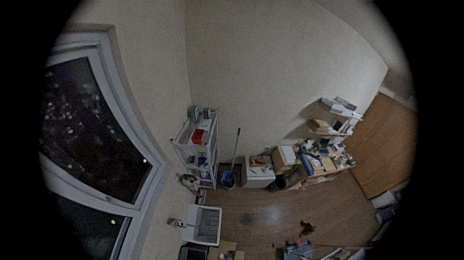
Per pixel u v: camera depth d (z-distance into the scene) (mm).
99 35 116
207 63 812
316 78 779
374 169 801
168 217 536
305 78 806
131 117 374
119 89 281
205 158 1046
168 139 660
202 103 1091
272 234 892
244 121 1223
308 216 1000
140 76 342
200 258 615
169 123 665
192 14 520
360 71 555
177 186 767
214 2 459
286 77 835
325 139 1277
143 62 335
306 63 708
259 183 1360
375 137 913
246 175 1327
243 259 589
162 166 654
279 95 968
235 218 1134
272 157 1540
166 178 612
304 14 423
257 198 1396
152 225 349
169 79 592
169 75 582
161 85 518
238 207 1279
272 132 1318
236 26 593
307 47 610
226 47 715
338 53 545
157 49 399
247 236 906
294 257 496
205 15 533
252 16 525
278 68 791
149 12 236
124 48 212
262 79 880
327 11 329
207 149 699
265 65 790
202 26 595
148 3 201
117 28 147
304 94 920
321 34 491
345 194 1084
